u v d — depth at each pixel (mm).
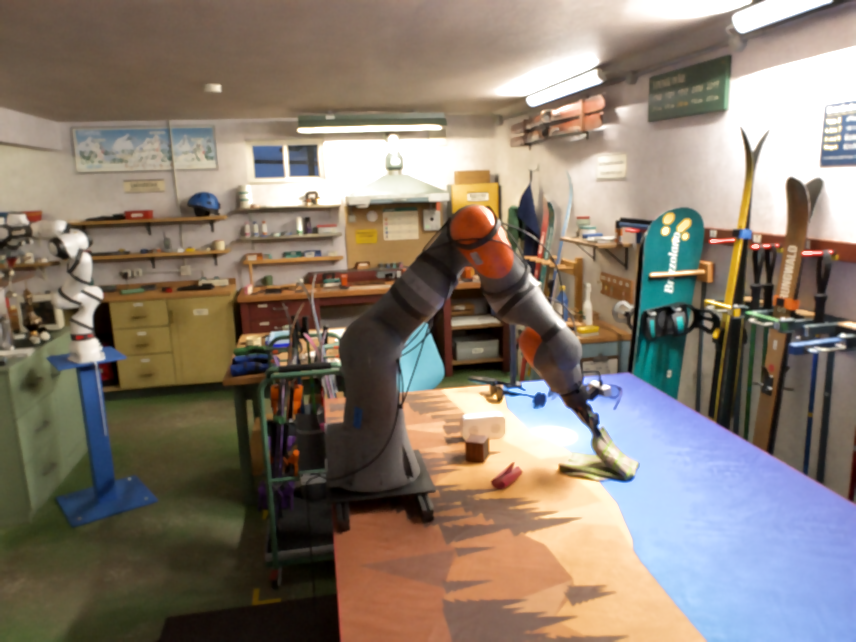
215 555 3233
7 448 3517
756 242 2664
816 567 1413
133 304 5548
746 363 2826
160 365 5686
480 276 1708
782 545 1500
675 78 3169
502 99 5098
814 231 2395
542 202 5121
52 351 4036
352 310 6357
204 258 6021
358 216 6173
